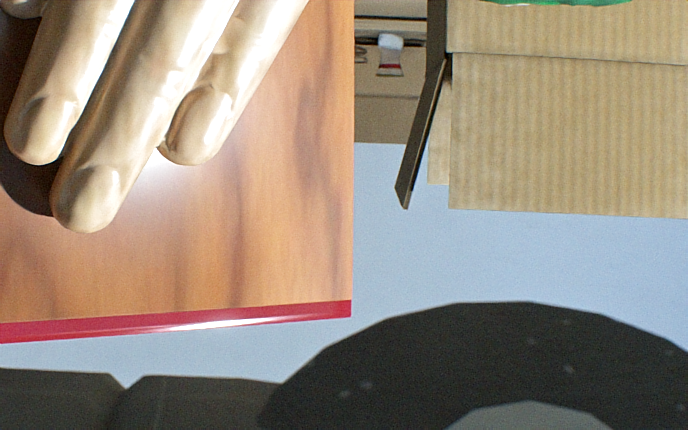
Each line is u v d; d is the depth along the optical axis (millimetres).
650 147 717
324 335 2888
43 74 231
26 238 249
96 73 234
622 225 2790
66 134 237
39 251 251
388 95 2758
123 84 234
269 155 281
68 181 240
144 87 234
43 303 252
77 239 255
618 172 719
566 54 727
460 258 2837
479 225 2825
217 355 2918
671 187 714
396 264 2853
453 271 2842
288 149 284
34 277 250
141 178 263
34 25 247
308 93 286
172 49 232
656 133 717
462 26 733
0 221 245
